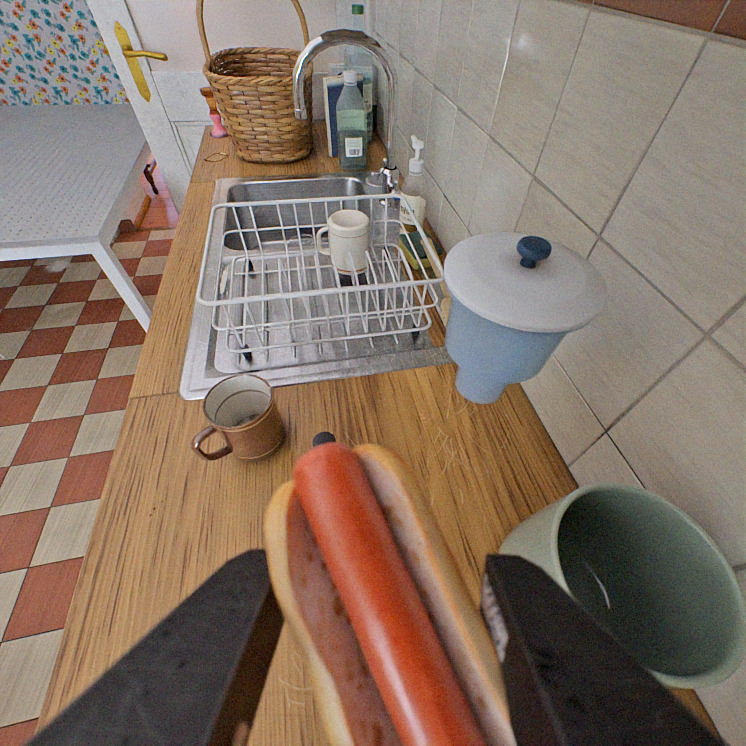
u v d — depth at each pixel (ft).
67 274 6.847
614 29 1.053
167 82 3.975
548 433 1.682
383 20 3.280
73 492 4.267
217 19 3.708
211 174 3.247
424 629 0.287
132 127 5.115
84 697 0.217
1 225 3.386
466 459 1.566
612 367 1.246
